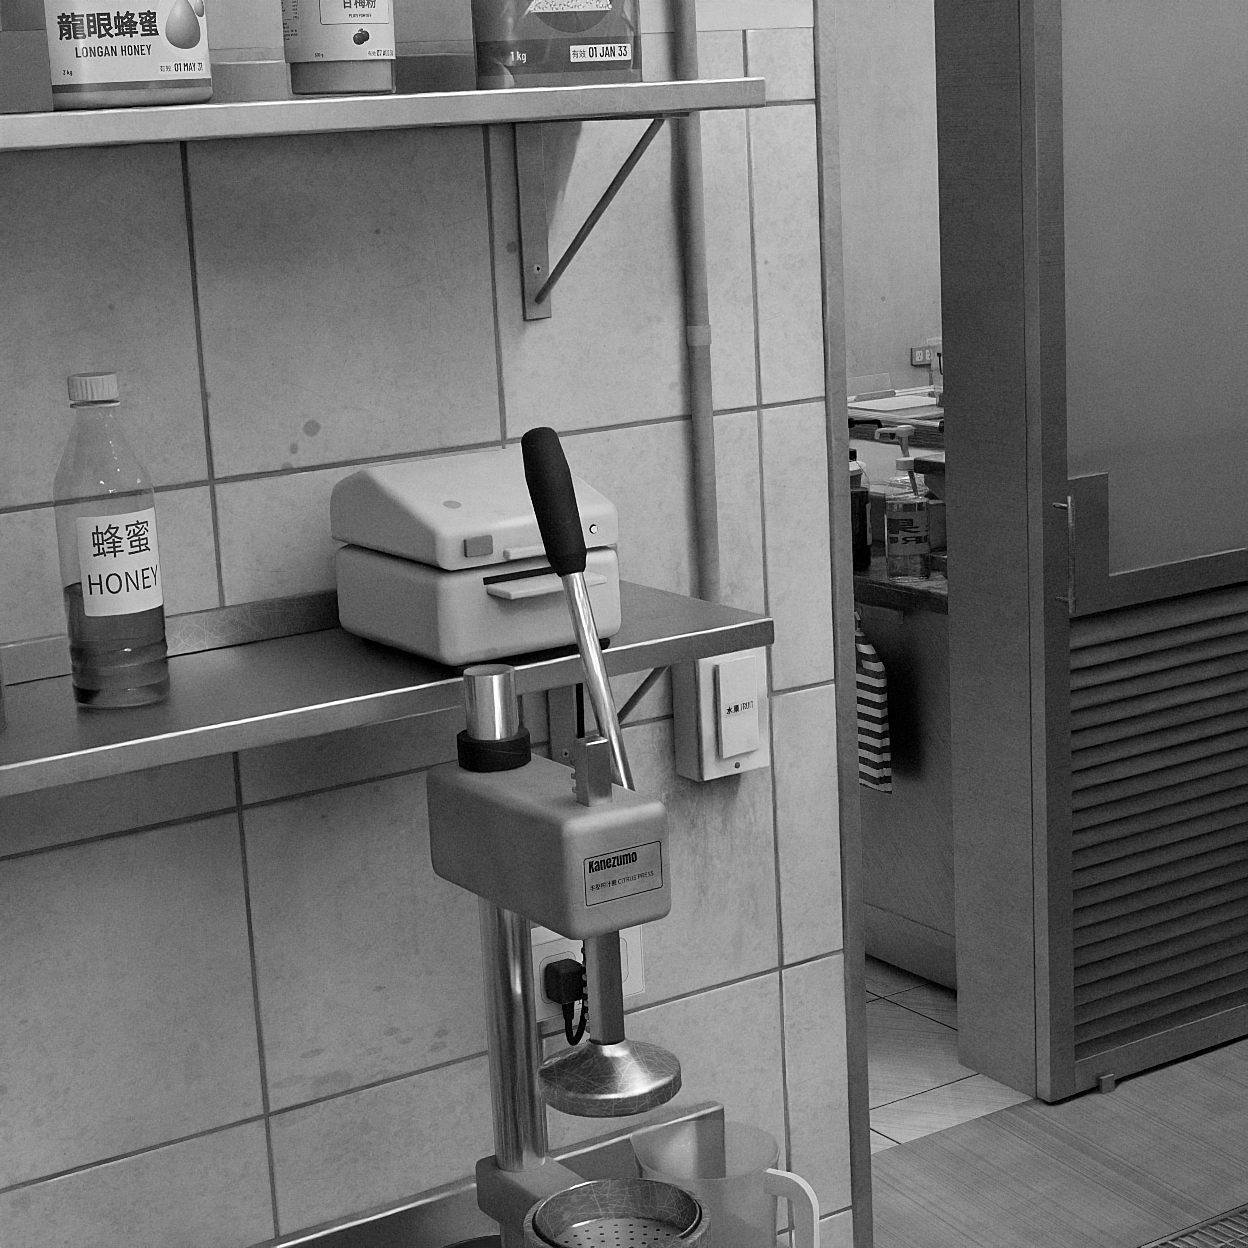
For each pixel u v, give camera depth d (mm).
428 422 1935
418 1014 2013
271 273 1843
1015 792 4314
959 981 4532
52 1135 1851
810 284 2119
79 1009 1848
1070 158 4064
